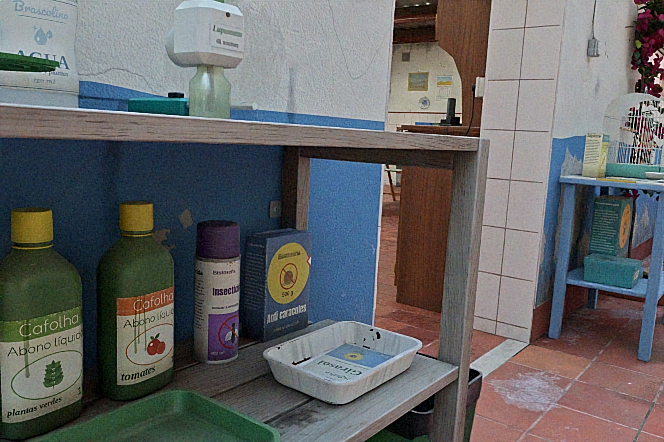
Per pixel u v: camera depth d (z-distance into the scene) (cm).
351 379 69.6
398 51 1002.9
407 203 279.8
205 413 64.3
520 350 230.1
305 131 51.3
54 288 60.0
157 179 84.3
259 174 100.8
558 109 228.3
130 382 68.8
